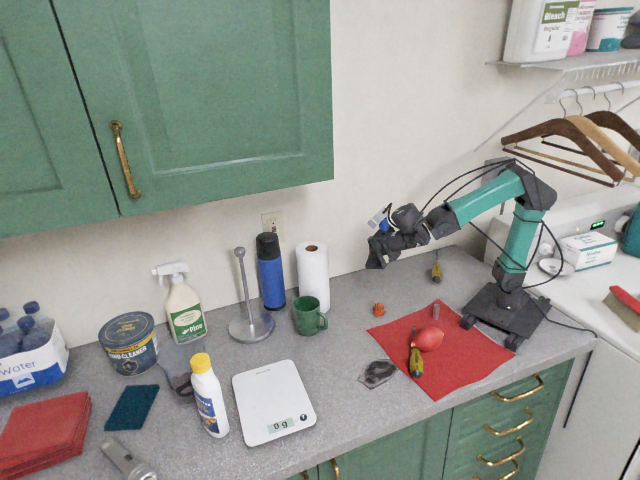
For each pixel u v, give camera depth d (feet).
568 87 5.072
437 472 4.053
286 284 4.710
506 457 4.221
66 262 3.660
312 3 2.505
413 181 4.776
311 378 3.542
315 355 3.781
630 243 5.019
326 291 4.205
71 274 3.722
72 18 2.105
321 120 2.852
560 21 3.968
